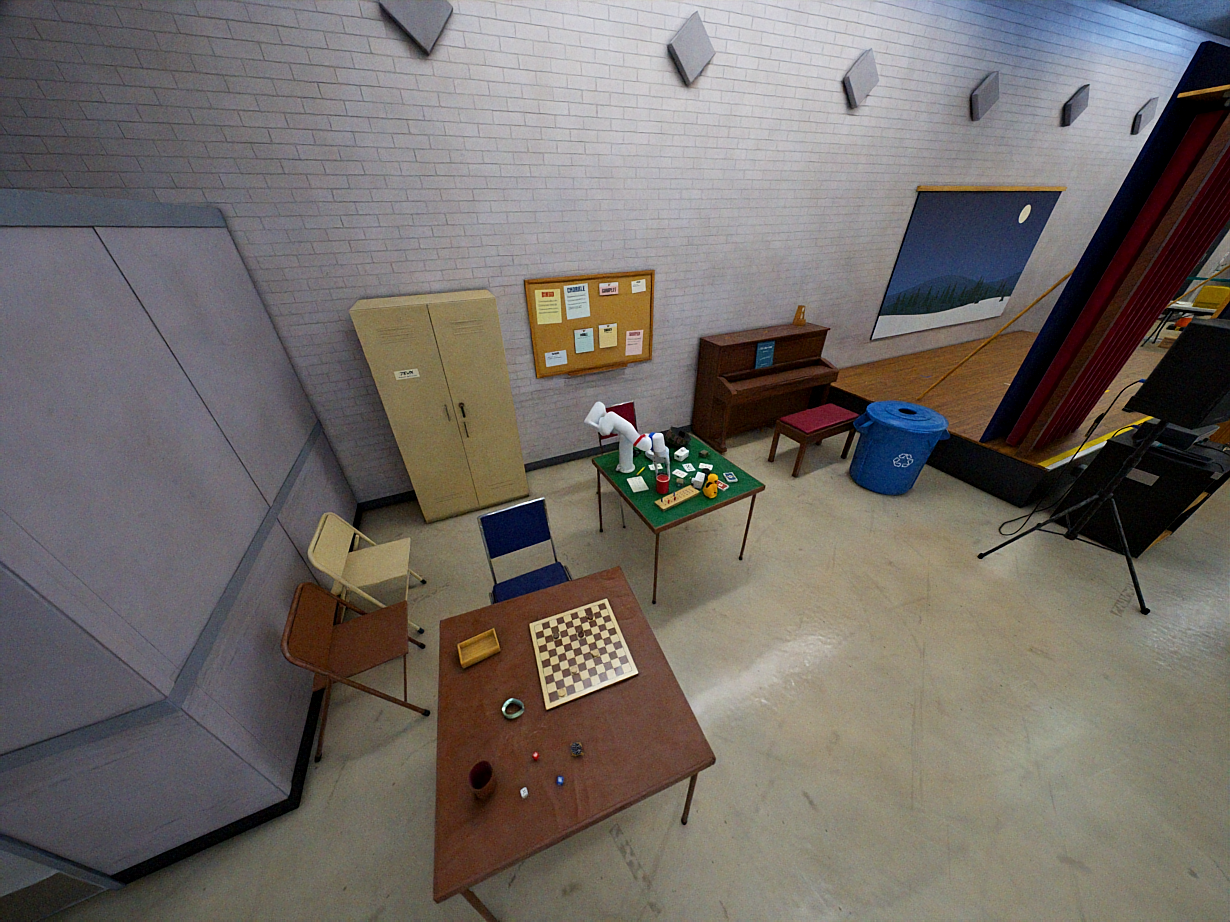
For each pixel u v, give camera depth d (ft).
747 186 11.258
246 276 7.785
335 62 7.043
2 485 3.044
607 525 10.505
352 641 6.049
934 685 6.736
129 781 4.236
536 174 9.073
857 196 12.945
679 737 4.174
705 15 8.915
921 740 6.039
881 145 12.385
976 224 15.832
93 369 4.037
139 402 4.508
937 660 7.111
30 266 3.655
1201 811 5.250
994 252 17.165
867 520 10.414
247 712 5.017
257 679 5.345
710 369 12.899
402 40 7.240
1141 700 6.449
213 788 4.756
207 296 6.320
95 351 4.109
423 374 8.785
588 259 10.453
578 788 3.819
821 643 7.450
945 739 6.042
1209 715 6.234
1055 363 9.764
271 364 7.943
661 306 11.989
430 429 9.447
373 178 7.984
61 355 3.743
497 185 8.875
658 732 4.220
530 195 9.224
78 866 4.479
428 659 7.373
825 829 5.190
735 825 5.247
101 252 4.483
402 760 5.984
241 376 6.745
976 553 9.312
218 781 4.735
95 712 3.723
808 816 5.307
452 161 8.356
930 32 11.251
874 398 14.057
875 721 6.281
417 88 7.619
